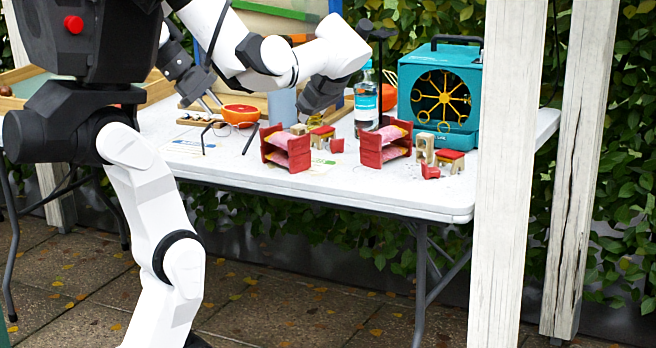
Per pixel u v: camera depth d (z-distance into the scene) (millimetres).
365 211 2189
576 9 2314
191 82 2412
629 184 2679
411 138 2264
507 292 2055
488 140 1909
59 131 1884
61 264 3597
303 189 2206
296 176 2235
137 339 2278
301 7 2556
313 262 3443
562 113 2456
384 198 2095
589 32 2323
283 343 2960
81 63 1829
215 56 1755
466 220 2020
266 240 3641
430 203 2038
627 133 2637
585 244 2650
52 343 3072
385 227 3147
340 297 3202
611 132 3107
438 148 2331
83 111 1897
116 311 3232
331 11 2462
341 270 3369
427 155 2218
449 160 2158
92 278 3471
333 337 2974
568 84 2412
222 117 2685
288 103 2466
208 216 3611
